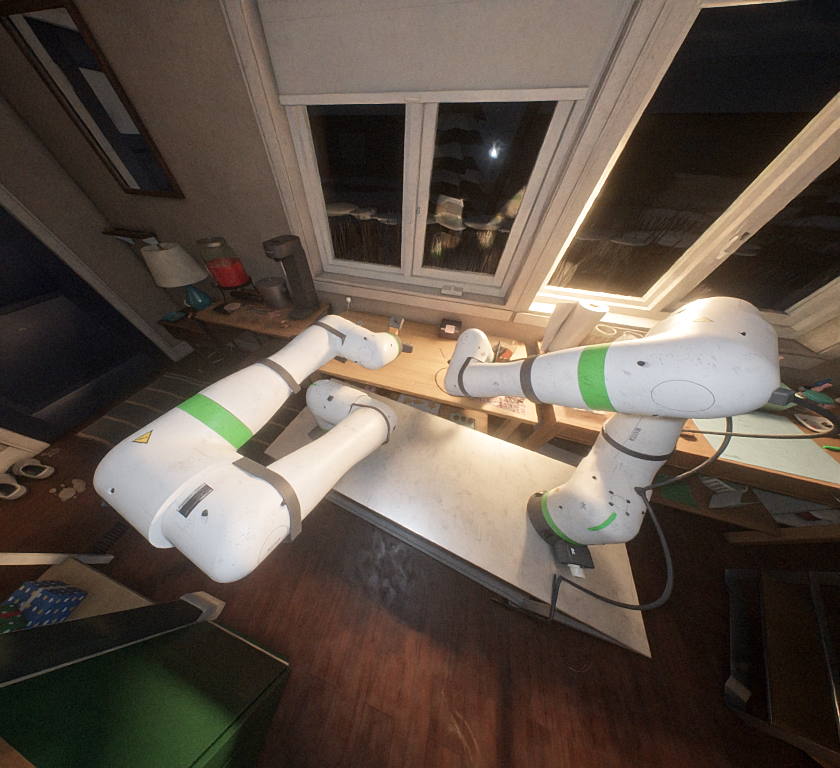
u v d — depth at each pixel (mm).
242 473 301
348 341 555
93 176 1326
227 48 785
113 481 269
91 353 1631
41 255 1345
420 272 1307
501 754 778
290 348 489
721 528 1269
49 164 1300
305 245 1243
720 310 311
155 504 249
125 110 1003
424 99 766
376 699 851
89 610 859
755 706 856
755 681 898
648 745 795
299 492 311
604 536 457
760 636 983
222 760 514
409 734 802
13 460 1414
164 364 2076
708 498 1168
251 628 971
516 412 932
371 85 782
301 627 976
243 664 759
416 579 1093
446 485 707
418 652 933
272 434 1626
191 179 1167
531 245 947
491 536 615
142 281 1799
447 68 710
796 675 815
